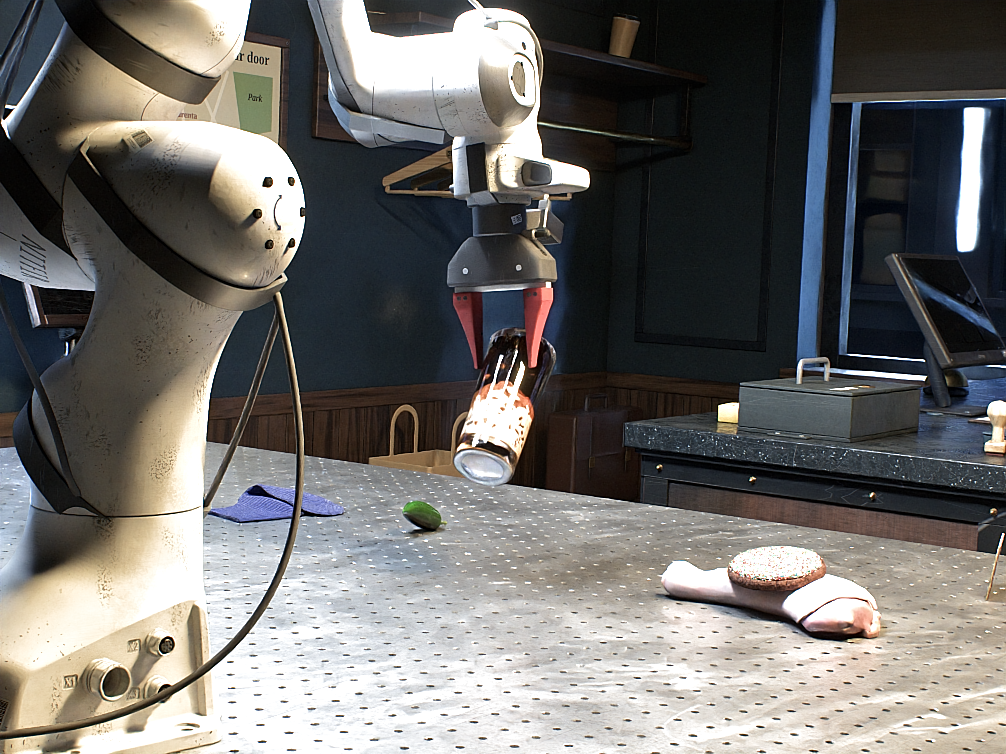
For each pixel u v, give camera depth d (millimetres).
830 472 2136
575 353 4915
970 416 2619
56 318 3007
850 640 1359
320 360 3999
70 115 1021
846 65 4624
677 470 2293
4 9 3188
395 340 4225
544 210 1637
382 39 1504
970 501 2041
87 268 1009
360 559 1617
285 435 3915
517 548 1711
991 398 3008
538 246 1573
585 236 4910
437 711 1102
